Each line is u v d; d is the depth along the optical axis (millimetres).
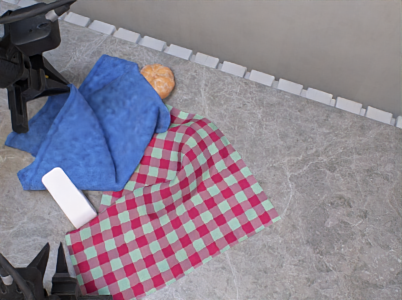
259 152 743
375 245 684
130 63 790
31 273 502
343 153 738
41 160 689
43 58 625
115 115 754
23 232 707
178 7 949
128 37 833
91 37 835
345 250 682
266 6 855
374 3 758
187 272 677
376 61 882
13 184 736
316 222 699
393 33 802
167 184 680
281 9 848
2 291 495
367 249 682
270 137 752
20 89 584
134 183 729
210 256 684
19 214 718
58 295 568
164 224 703
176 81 796
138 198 697
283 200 713
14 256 694
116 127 749
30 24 528
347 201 709
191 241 693
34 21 528
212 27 969
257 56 1004
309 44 907
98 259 677
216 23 952
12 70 569
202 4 914
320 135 751
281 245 688
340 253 681
